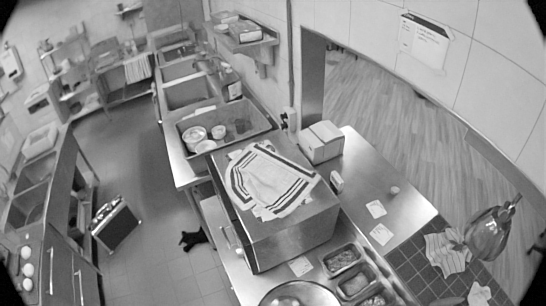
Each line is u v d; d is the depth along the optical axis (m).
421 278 0.767
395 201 1.051
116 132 3.297
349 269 0.982
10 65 2.375
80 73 3.390
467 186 2.208
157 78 2.491
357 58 4.588
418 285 0.749
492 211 0.456
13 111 2.895
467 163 2.448
